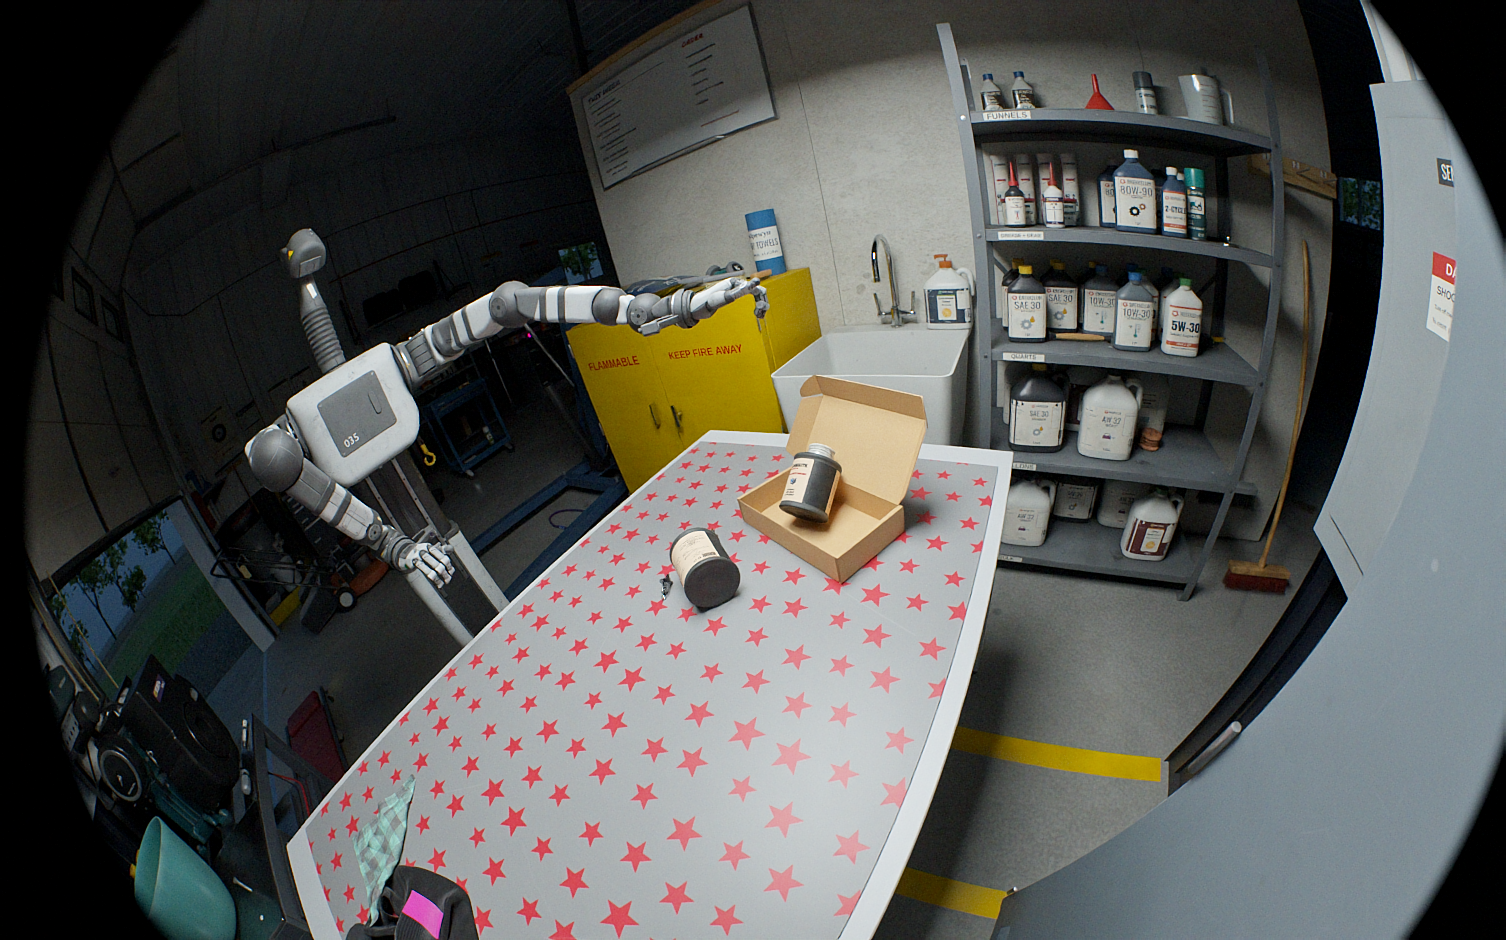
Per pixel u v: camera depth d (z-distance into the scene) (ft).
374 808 1.270
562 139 17.962
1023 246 4.043
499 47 7.813
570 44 4.406
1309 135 1.258
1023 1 2.256
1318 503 4.017
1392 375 0.543
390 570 8.597
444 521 3.147
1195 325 2.757
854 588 2.122
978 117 2.562
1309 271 2.158
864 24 3.143
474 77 8.845
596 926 0.961
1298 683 0.389
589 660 2.033
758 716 1.638
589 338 5.896
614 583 2.516
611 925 0.968
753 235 4.946
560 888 1.076
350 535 1.671
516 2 5.904
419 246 13.328
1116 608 4.239
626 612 2.288
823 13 3.192
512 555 7.946
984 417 4.136
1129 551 4.266
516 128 15.076
